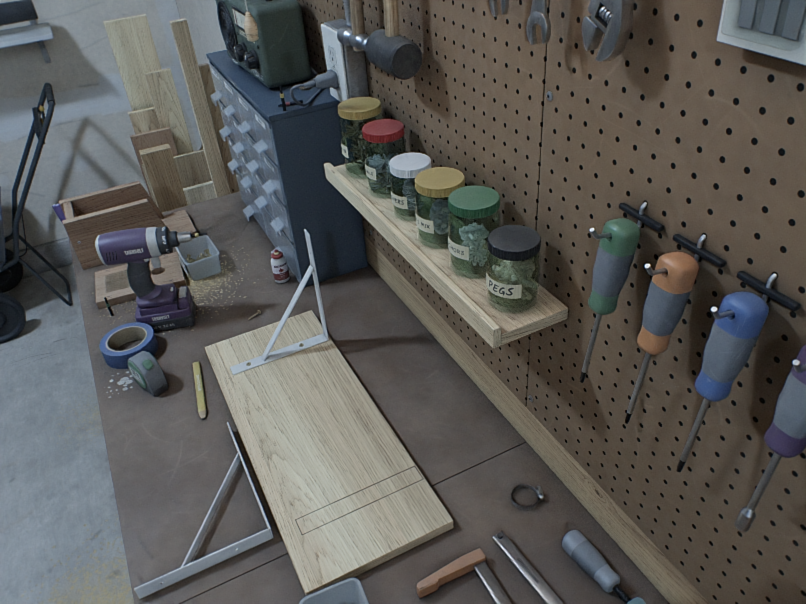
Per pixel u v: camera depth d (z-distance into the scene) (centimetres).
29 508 220.1
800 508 61.7
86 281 162.2
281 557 97.9
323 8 130.4
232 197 193.1
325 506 102.2
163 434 119.4
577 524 98.9
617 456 87.1
